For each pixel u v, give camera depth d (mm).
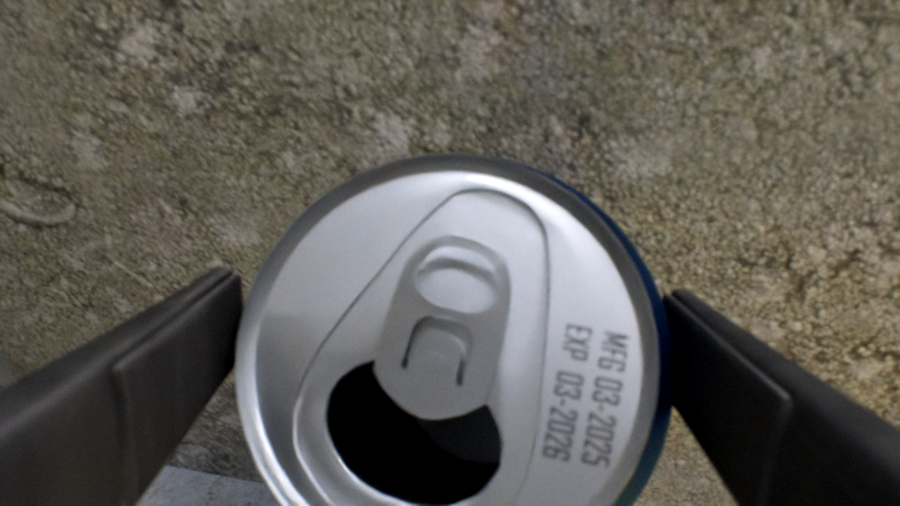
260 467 83
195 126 195
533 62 166
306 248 91
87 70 190
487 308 84
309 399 87
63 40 185
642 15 155
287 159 197
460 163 90
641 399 82
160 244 228
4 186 223
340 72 177
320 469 85
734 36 154
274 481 83
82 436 58
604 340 84
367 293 89
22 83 196
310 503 83
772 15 150
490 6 159
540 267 87
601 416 82
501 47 165
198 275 234
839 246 183
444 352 84
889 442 54
